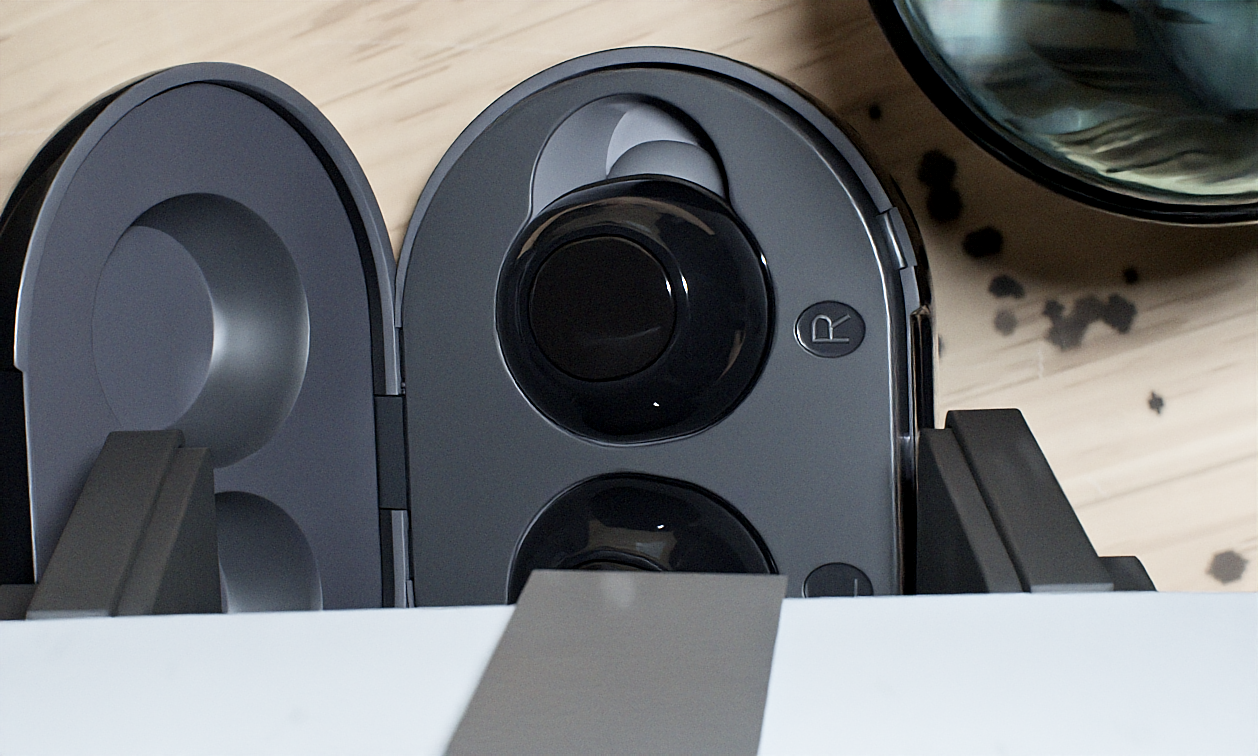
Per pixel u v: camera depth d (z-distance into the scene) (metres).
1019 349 0.263
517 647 0.130
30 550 0.226
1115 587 0.198
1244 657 0.133
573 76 0.254
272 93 0.248
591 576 0.142
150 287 0.251
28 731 0.127
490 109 0.256
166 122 0.241
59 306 0.232
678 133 0.265
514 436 0.255
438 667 0.133
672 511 0.247
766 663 0.127
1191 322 0.257
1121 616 0.138
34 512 0.226
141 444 0.207
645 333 0.242
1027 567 0.179
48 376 0.231
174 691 0.130
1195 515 0.259
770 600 0.138
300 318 0.257
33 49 0.295
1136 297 0.259
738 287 0.243
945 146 0.264
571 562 0.246
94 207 0.235
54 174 0.228
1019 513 0.189
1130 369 0.260
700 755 0.115
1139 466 0.260
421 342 0.257
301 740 0.125
